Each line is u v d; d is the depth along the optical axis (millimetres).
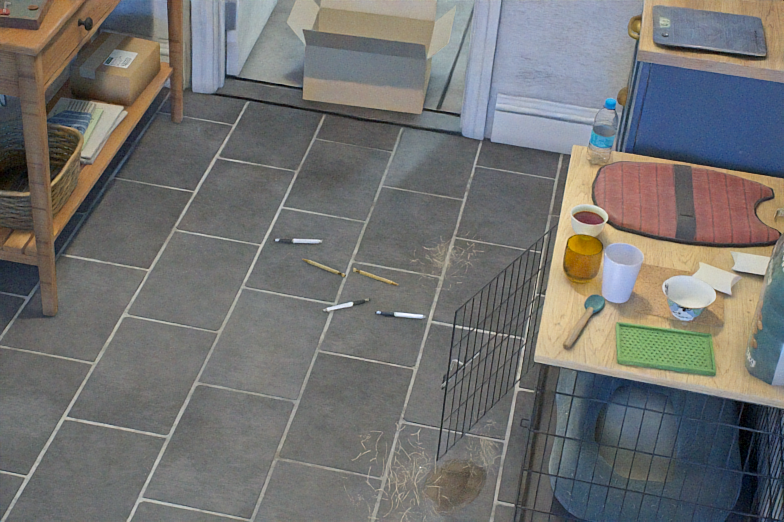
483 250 4100
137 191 4213
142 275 3881
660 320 2883
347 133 4576
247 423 3434
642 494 3138
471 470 3359
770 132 3349
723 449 3275
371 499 3258
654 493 3140
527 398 3586
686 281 2910
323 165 4409
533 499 3278
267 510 3207
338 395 3541
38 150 3407
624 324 2846
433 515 3233
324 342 3706
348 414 3487
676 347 2807
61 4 3420
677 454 3324
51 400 3451
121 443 3348
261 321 3758
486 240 4143
